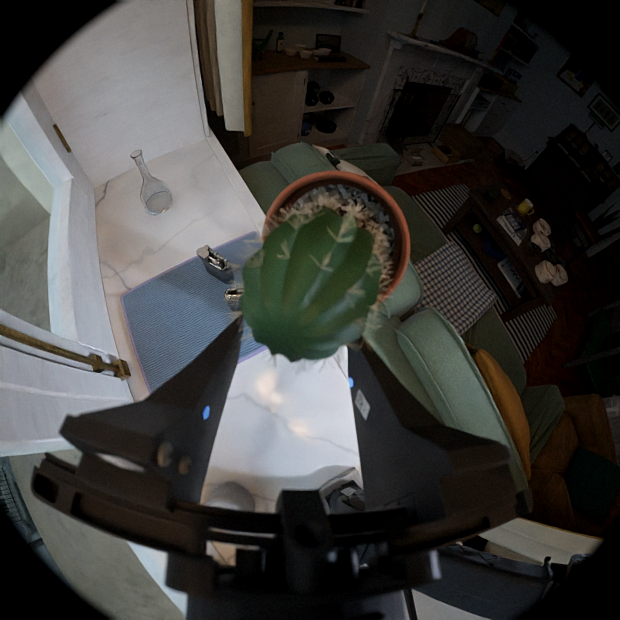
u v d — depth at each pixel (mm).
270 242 85
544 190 2118
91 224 422
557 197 2002
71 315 264
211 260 394
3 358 110
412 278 539
